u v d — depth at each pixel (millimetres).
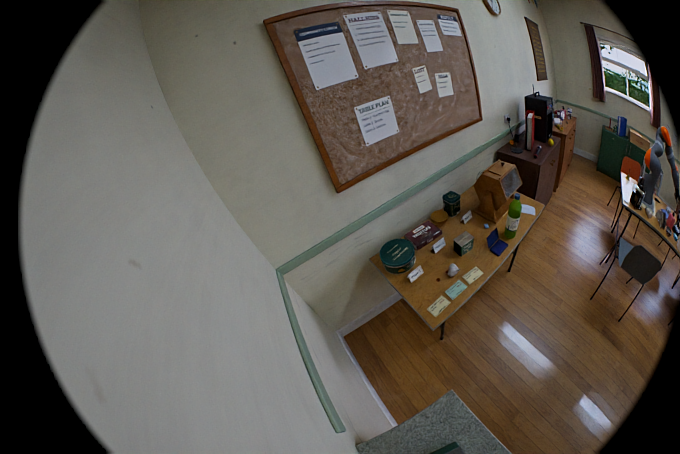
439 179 1306
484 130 1321
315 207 996
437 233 1192
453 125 1139
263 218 897
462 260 1023
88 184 114
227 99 604
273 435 218
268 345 476
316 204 991
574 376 542
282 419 279
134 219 222
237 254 660
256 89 639
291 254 1049
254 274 714
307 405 404
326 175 948
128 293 152
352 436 431
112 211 167
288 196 908
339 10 573
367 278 1408
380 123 929
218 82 552
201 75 502
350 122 865
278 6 478
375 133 942
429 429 370
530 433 444
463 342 1228
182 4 260
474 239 1094
